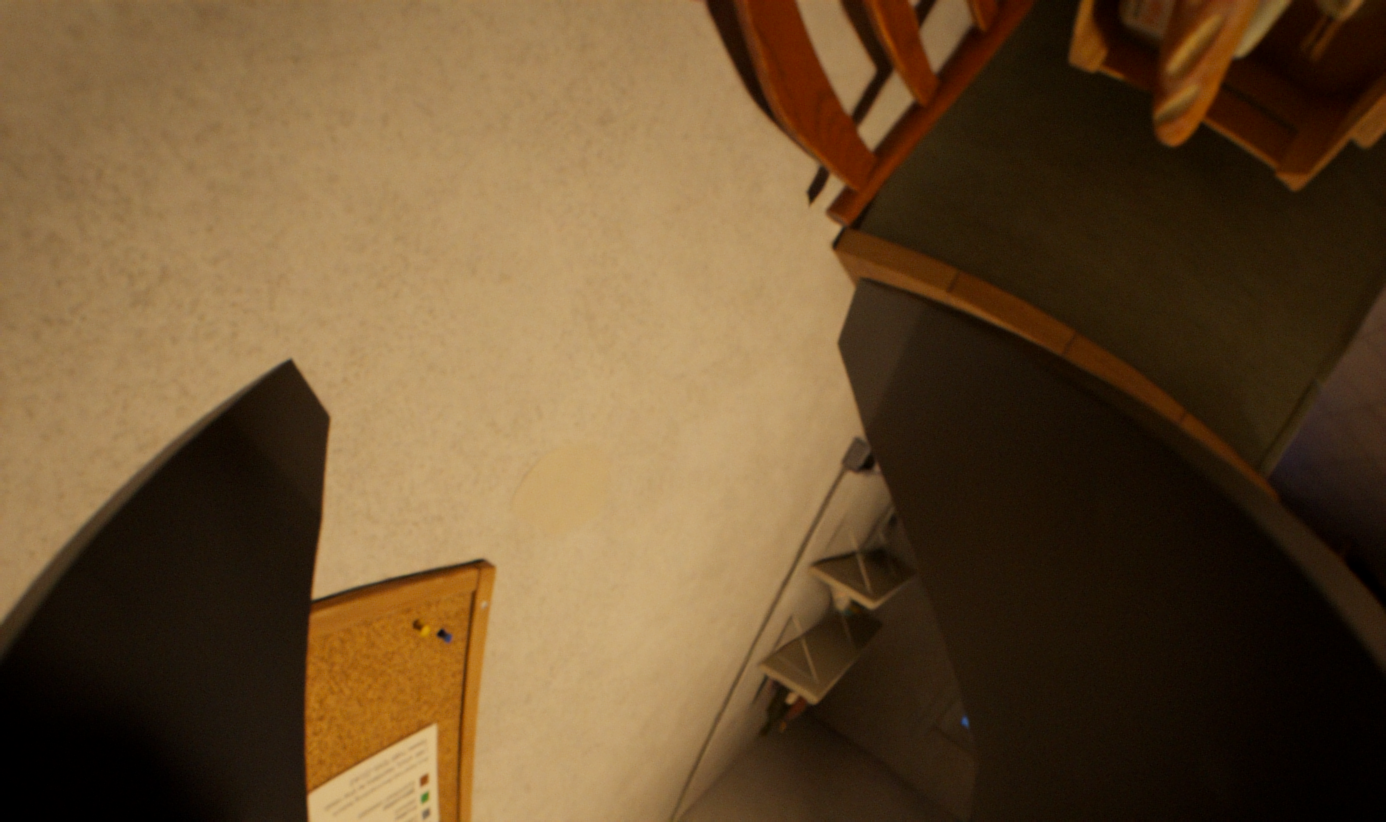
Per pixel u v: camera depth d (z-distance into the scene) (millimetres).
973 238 331
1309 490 1081
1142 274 276
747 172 231
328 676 283
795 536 1050
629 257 244
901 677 2691
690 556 695
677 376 396
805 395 628
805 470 837
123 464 93
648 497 508
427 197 117
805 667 1640
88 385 59
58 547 84
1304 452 924
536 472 347
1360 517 907
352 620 271
